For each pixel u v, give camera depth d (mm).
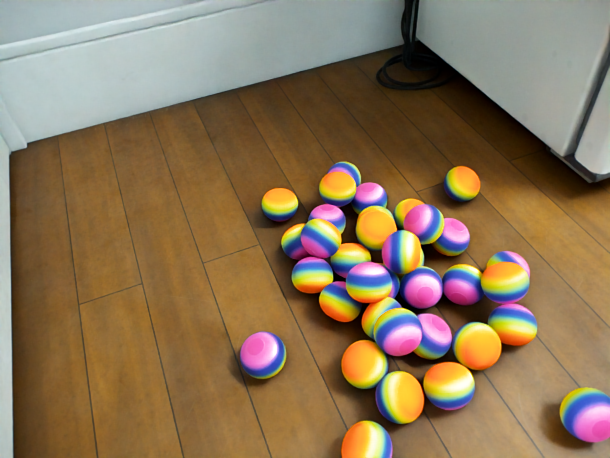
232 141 908
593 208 751
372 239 650
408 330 542
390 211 770
